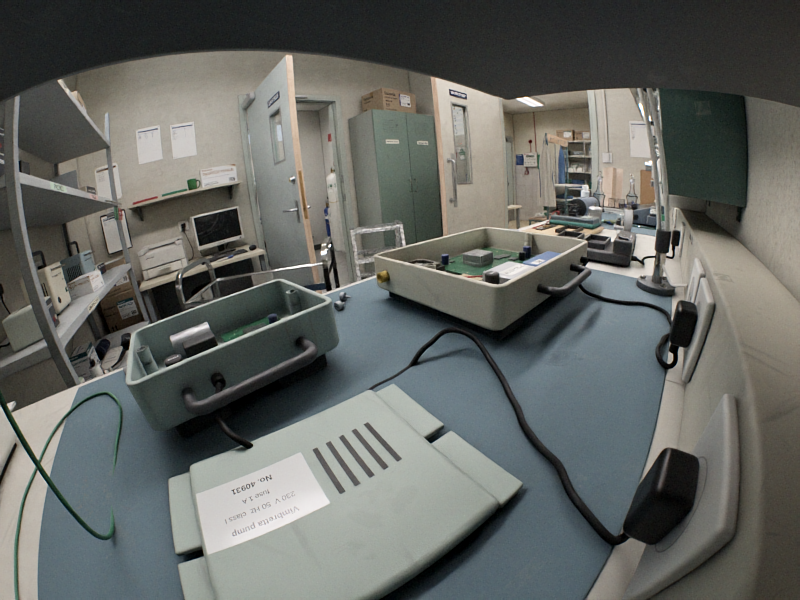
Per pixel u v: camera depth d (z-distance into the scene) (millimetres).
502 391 260
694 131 308
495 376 282
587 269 390
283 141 1741
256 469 171
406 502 149
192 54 1636
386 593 100
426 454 183
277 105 1680
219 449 208
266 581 98
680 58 64
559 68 112
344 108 2756
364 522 138
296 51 94
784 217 140
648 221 969
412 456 182
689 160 335
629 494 133
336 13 66
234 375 237
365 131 2676
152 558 101
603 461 165
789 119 90
